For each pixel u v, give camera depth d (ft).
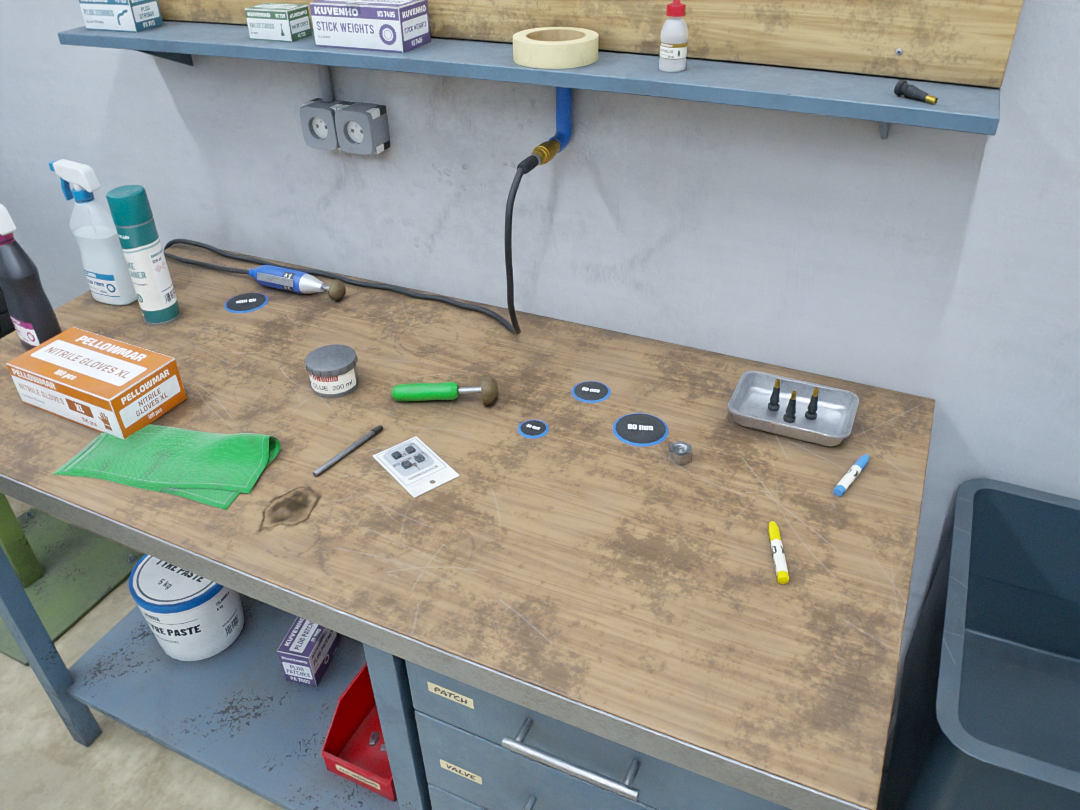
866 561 3.191
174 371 4.082
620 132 4.049
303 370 4.398
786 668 2.799
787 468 3.658
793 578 3.131
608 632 2.944
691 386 4.198
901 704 4.304
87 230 4.922
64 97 5.587
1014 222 3.498
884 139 3.551
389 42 3.776
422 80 4.358
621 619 2.991
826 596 3.054
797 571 3.159
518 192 4.472
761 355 4.366
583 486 3.591
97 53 5.241
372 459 3.772
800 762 2.514
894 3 3.124
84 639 6.665
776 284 4.120
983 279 3.678
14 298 4.401
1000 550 4.167
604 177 4.212
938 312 3.844
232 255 5.507
